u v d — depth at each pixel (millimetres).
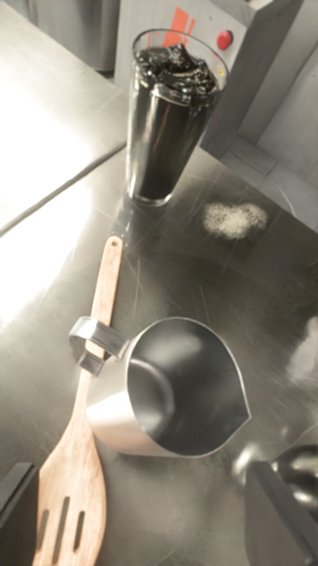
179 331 217
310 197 1791
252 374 307
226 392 206
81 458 228
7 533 74
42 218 324
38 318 277
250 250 379
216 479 257
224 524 244
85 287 302
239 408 191
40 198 334
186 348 233
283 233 407
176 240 356
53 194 344
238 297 344
